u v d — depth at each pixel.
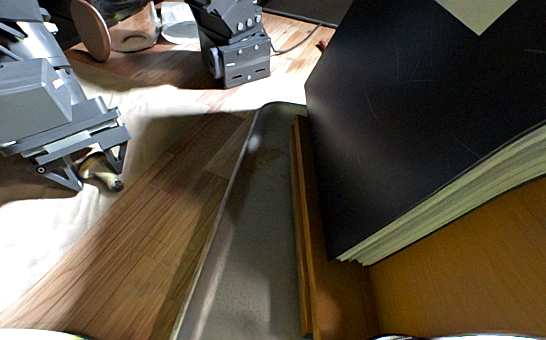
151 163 0.352
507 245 0.154
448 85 0.167
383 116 0.218
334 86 0.312
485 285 0.159
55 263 0.267
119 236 0.289
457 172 0.148
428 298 0.190
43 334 0.152
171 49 0.538
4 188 0.320
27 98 0.173
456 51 0.167
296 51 0.550
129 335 0.231
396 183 0.188
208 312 0.242
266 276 0.264
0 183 0.325
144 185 0.331
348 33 0.312
